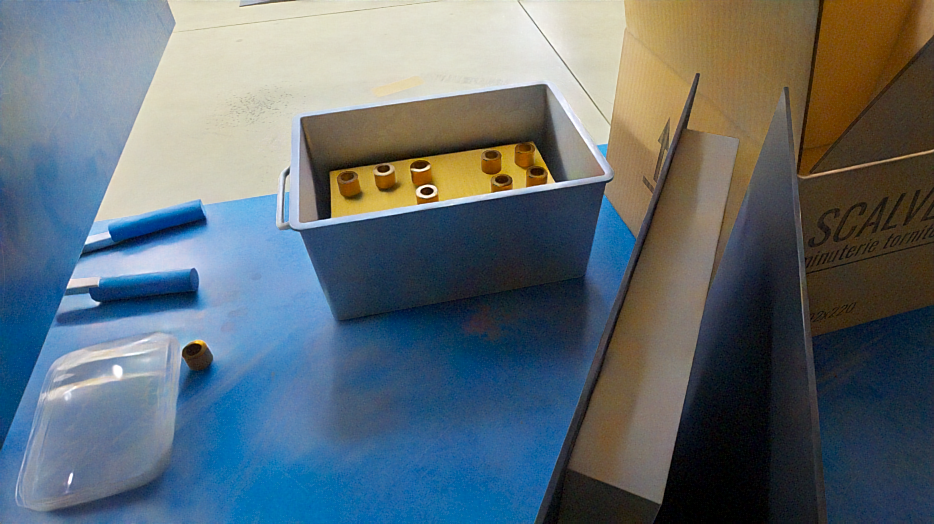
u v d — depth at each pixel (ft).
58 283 1.069
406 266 1.929
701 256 0.794
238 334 2.033
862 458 1.622
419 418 1.768
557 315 2.043
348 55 5.156
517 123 2.384
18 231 0.978
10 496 1.631
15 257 0.959
